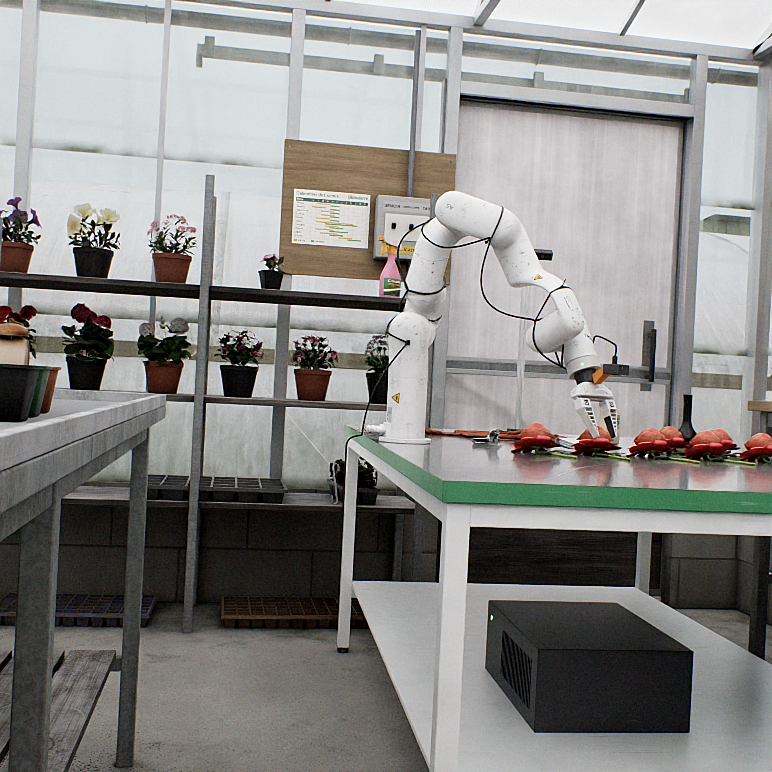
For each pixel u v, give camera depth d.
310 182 3.688
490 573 3.927
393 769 2.161
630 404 4.024
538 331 2.150
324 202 3.695
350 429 2.903
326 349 5.599
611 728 1.820
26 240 3.306
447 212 2.164
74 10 3.682
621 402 4.017
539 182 3.950
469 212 2.146
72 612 3.258
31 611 1.003
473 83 3.806
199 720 2.406
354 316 5.840
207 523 3.651
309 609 3.439
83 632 3.157
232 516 3.666
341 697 2.637
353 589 3.071
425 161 3.761
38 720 1.005
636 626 2.016
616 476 1.615
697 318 6.374
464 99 3.895
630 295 4.019
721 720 1.924
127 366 5.274
